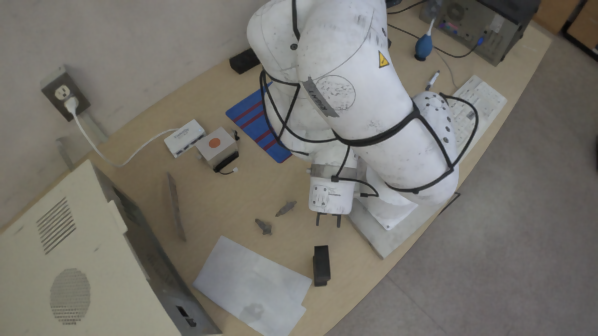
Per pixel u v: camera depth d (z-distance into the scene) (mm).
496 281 1179
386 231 564
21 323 294
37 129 530
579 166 1494
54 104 498
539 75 1963
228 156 653
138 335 305
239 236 580
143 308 323
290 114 398
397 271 1240
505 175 1472
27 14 367
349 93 210
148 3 550
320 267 450
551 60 2104
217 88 789
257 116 729
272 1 284
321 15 214
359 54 195
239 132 709
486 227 1322
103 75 591
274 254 562
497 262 1226
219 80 806
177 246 569
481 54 872
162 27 624
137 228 481
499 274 1195
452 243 1292
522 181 1449
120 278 341
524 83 821
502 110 750
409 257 1270
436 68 832
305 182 639
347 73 200
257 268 547
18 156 523
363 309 1163
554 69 2031
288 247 568
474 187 1439
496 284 1172
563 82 1943
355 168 474
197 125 693
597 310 1026
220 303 504
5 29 350
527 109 1745
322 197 467
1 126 450
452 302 1150
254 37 298
